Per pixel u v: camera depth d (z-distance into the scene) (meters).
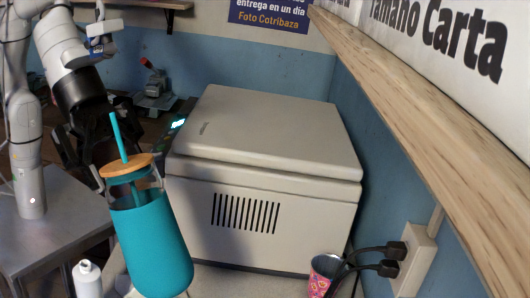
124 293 0.756
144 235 0.505
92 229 0.927
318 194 0.819
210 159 0.820
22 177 0.845
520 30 0.092
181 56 1.809
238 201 0.829
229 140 0.837
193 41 1.782
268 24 1.743
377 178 0.962
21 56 0.769
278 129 0.941
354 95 1.340
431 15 0.163
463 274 0.494
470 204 0.087
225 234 0.864
